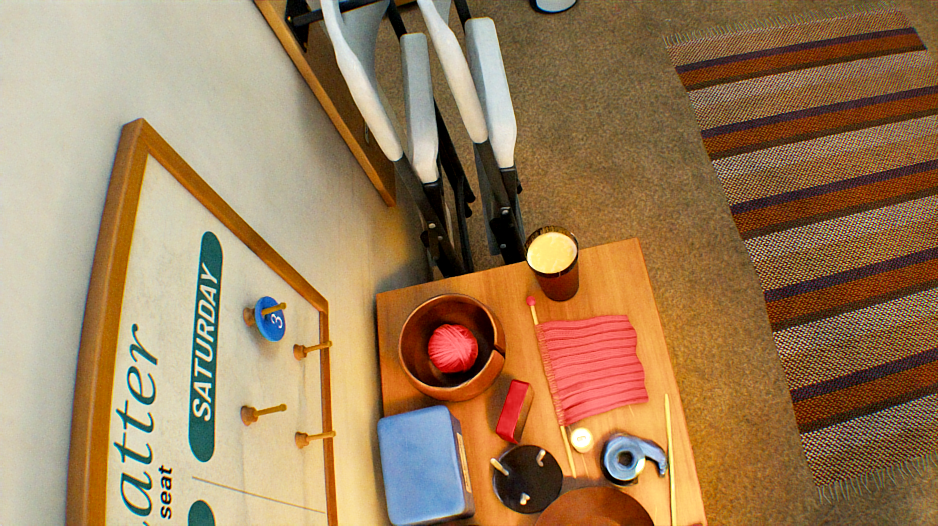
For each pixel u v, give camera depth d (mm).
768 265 1765
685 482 860
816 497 1452
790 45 2094
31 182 402
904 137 1823
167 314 521
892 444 1446
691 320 1756
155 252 522
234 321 634
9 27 387
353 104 1223
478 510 914
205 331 576
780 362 1637
